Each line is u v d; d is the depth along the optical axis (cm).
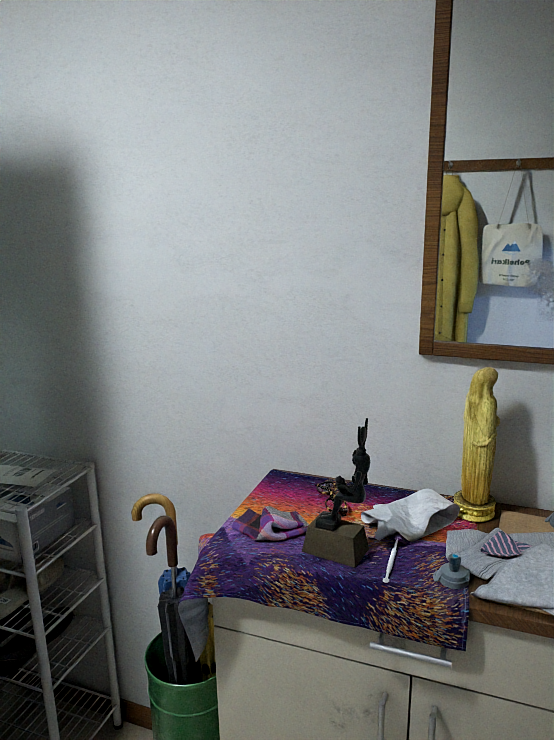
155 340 145.9
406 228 118.6
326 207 123.0
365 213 120.6
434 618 95.3
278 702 114.3
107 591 170.8
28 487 160.9
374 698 106.3
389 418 130.2
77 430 162.1
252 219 129.2
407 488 133.0
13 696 195.4
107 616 172.2
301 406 136.8
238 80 122.5
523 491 124.2
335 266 125.6
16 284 156.3
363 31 112.1
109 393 155.0
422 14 108.0
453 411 124.9
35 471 154.8
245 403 141.7
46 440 167.0
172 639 135.3
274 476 137.6
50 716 153.0
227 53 121.9
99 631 179.7
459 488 128.8
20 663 158.7
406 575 101.9
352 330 127.9
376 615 98.9
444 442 127.3
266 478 136.6
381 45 111.6
